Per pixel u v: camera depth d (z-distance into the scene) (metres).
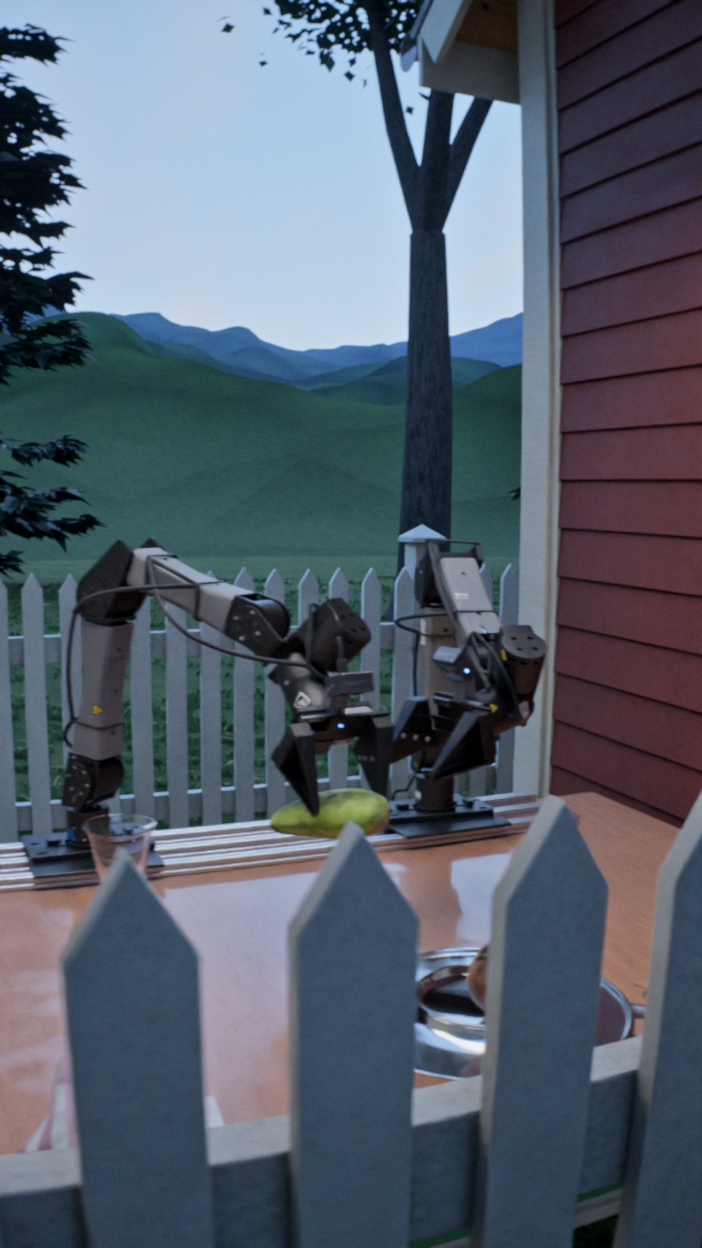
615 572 2.099
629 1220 0.611
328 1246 0.527
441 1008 0.996
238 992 1.168
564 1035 0.563
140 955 0.470
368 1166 0.529
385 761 1.299
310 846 1.629
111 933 0.464
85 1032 0.465
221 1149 0.531
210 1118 0.885
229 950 1.283
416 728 1.408
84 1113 0.469
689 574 1.884
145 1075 0.478
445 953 1.137
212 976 1.208
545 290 2.249
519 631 1.397
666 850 1.657
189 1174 0.492
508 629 1.397
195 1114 0.490
